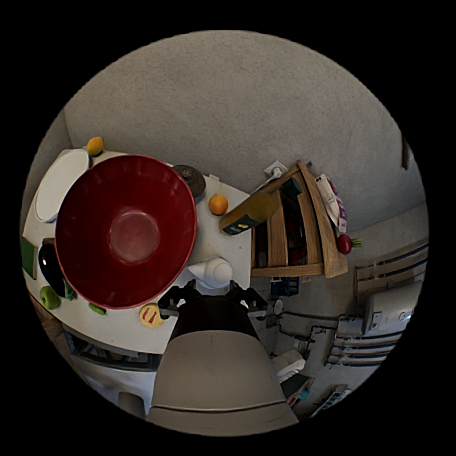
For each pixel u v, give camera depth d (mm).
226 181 584
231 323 64
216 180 448
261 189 602
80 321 94
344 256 457
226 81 145
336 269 279
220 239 385
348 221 748
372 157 174
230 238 405
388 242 433
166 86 138
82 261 116
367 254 685
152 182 232
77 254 109
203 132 329
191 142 369
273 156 401
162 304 110
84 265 118
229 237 404
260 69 91
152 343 193
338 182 417
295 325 1236
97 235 182
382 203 356
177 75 108
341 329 641
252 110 235
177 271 164
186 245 200
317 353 709
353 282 767
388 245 429
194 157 443
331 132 210
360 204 492
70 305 91
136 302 123
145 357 578
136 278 200
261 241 778
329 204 338
